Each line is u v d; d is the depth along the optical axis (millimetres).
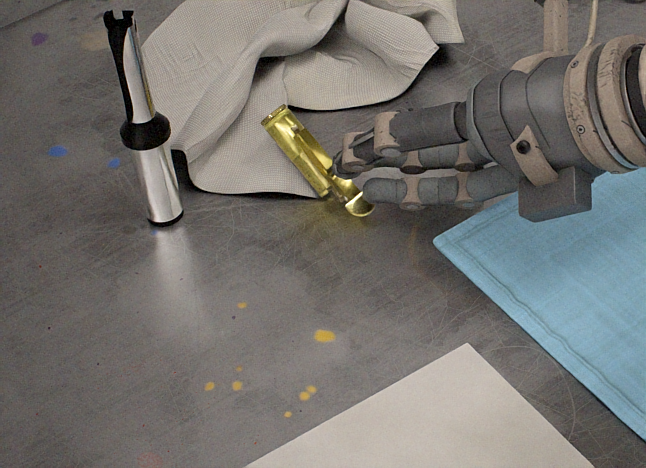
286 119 767
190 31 866
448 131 687
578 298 715
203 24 863
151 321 719
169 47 867
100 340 711
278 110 767
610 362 682
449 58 865
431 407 670
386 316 714
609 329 699
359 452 652
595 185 775
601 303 712
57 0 927
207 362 697
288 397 679
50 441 665
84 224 773
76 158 814
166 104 845
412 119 696
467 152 750
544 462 643
